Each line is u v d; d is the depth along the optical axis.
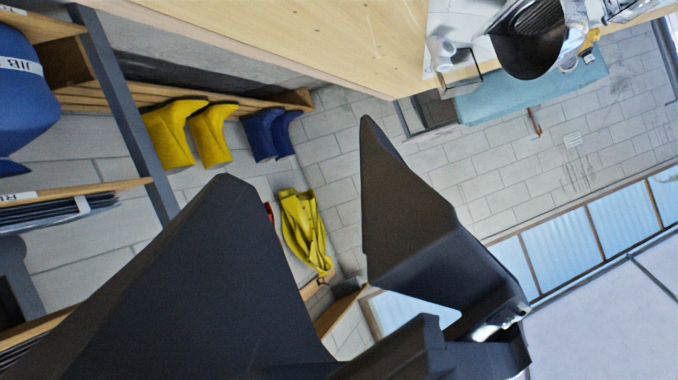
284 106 1.635
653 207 2.532
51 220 0.634
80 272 0.871
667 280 1.973
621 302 1.932
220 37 0.213
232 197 0.080
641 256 2.349
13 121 0.630
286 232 1.636
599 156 2.383
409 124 2.099
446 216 0.051
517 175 2.247
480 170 2.192
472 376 0.051
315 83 1.884
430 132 1.510
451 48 0.350
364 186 0.063
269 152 1.575
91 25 0.780
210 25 0.197
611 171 2.401
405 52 0.364
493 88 1.588
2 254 0.653
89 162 0.975
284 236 1.620
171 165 1.109
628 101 2.444
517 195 2.244
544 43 0.375
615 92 2.422
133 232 1.019
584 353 1.659
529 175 2.265
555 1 0.293
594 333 1.768
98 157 1.001
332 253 1.963
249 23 0.208
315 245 1.706
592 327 1.820
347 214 2.008
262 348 0.069
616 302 1.950
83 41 0.767
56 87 0.836
